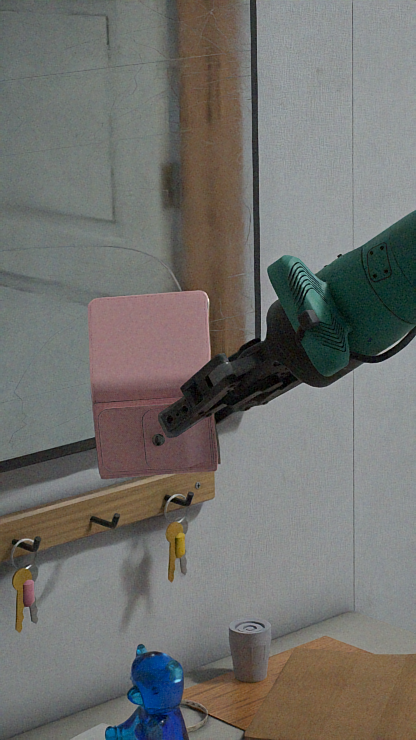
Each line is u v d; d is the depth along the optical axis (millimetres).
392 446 2063
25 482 1731
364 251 1368
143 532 1838
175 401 1492
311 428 1973
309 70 1885
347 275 1368
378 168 1975
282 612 1989
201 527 1890
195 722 1788
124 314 1515
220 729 1772
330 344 1336
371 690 1833
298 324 1345
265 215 1877
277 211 1888
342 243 1958
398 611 2116
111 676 1842
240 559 1934
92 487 1785
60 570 1776
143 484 1806
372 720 1764
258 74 1840
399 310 1356
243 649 1858
